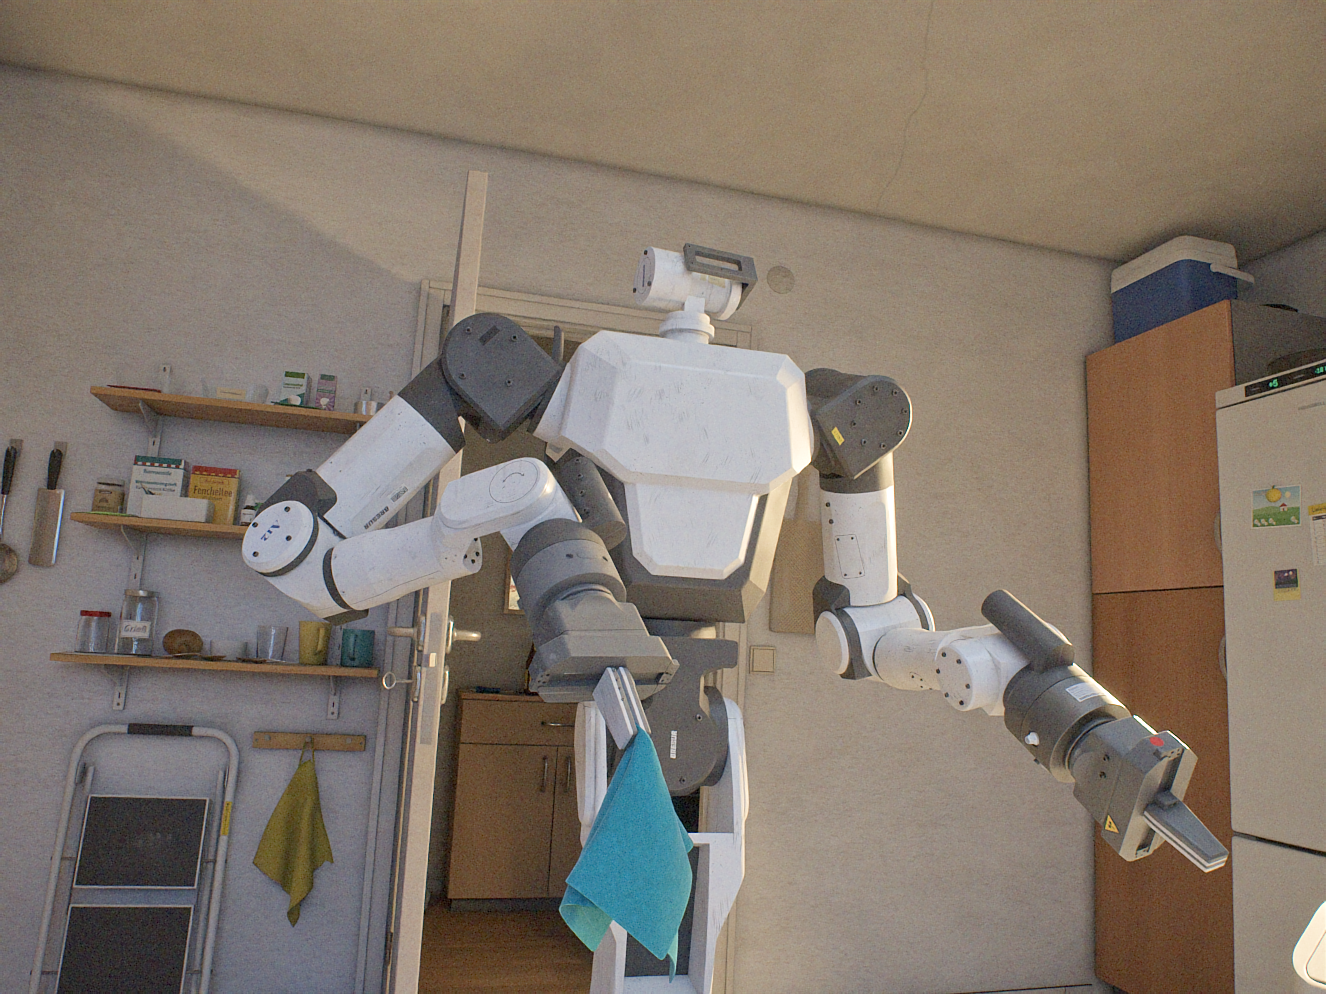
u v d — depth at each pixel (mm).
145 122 2526
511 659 4065
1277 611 2293
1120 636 2939
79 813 2217
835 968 2691
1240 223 2983
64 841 2168
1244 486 2425
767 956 2644
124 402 2293
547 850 3688
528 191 2790
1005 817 2904
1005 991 2815
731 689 2715
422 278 2667
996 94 2385
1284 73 2213
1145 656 2829
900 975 2740
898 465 2984
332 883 2377
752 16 2142
